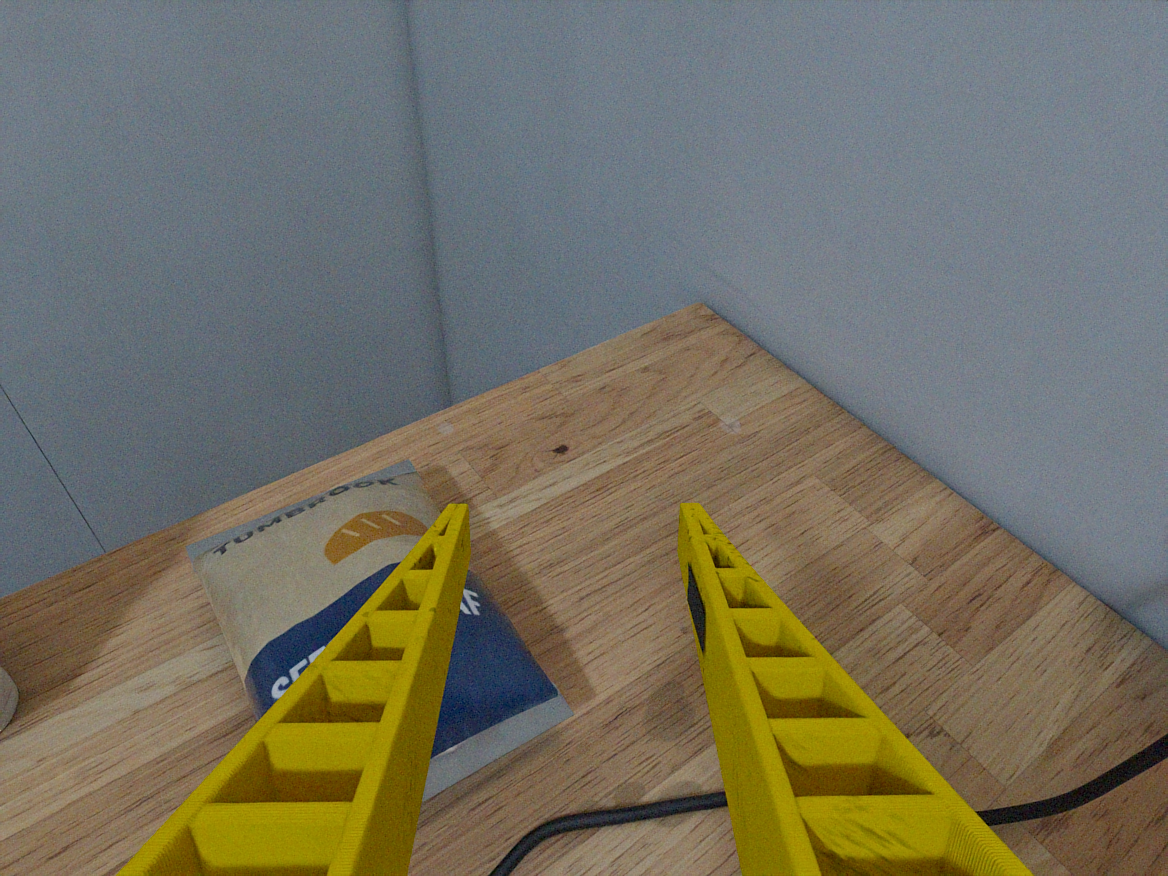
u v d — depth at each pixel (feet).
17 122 2.256
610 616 1.355
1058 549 1.466
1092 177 1.171
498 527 1.479
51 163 2.363
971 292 1.404
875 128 1.430
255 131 2.650
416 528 1.209
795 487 1.578
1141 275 1.170
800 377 1.815
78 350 2.732
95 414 2.903
